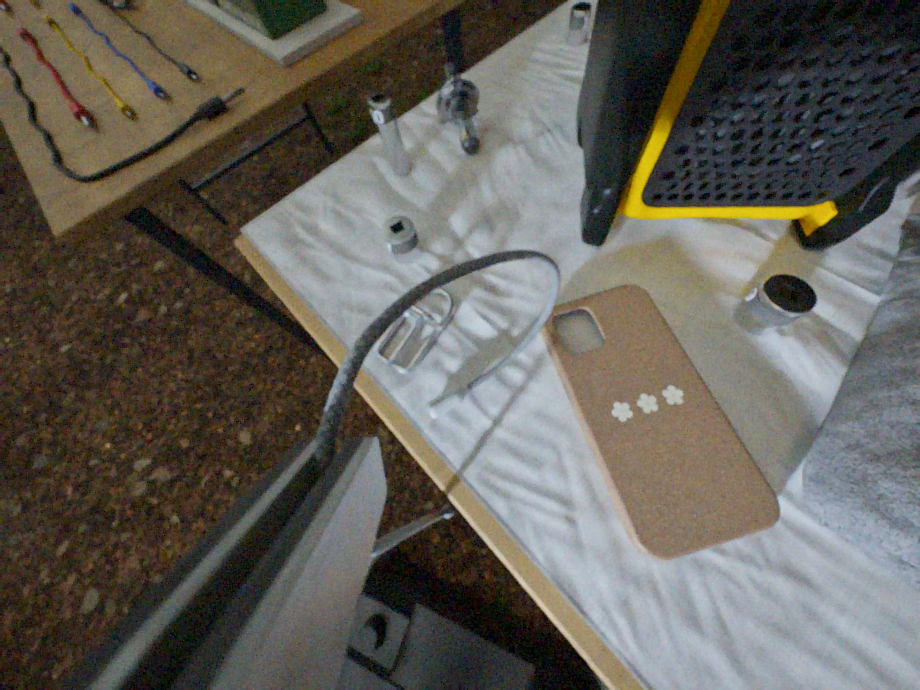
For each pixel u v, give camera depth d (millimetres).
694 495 165
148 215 428
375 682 611
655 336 201
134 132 389
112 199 341
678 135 166
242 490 948
